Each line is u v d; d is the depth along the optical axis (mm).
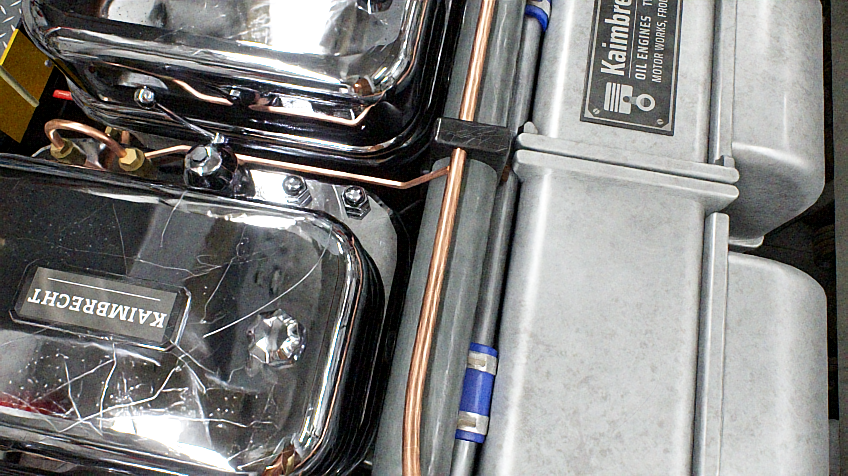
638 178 435
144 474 326
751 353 423
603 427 393
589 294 421
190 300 343
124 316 338
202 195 369
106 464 326
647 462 387
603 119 461
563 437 392
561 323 415
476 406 400
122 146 476
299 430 324
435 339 372
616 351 409
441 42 503
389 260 445
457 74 443
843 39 1038
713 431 395
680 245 432
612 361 407
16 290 347
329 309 344
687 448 394
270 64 396
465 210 399
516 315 422
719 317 418
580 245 432
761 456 402
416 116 469
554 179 448
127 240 356
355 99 402
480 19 435
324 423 332
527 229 443
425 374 358
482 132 399
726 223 440
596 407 397
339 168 494
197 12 406
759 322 429
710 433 395
